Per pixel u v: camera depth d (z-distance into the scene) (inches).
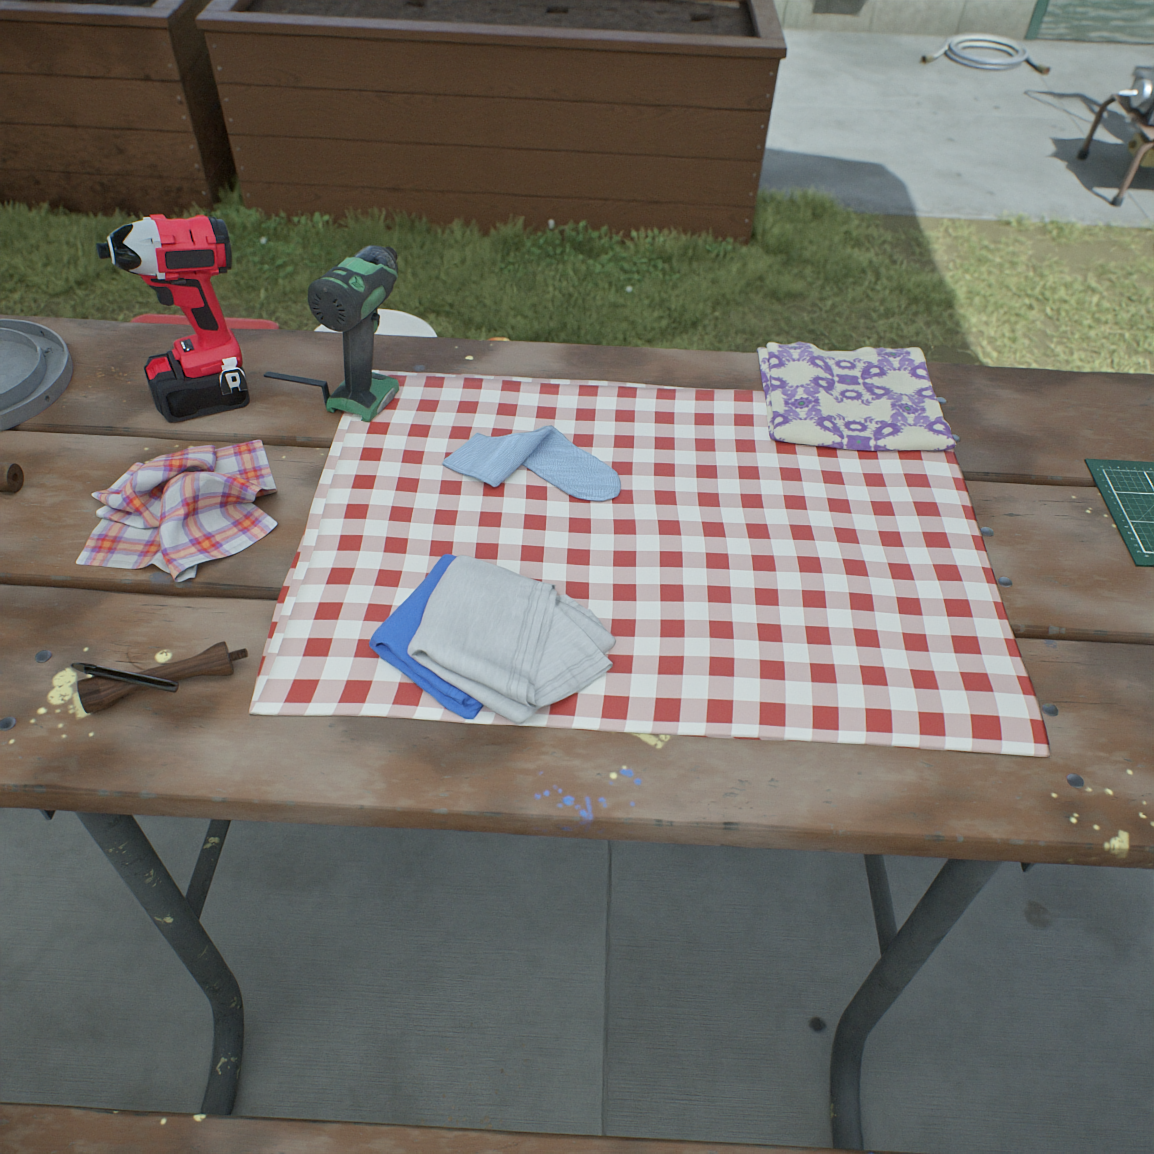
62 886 61.07
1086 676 37.21
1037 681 36.97
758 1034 56.34
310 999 56.86
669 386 49.20
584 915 60.88
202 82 113.54
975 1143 52.82
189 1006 56.37
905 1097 54.29
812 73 160.92
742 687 36.20
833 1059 52.86
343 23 103.00
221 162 120.40
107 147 113.78
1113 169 139.04
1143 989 58.85
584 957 59.08
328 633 37.27
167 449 44.58
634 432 46.39
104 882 61.34
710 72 104.87
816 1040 56.21
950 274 117.03
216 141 118.52
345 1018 56.20
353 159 113.61
